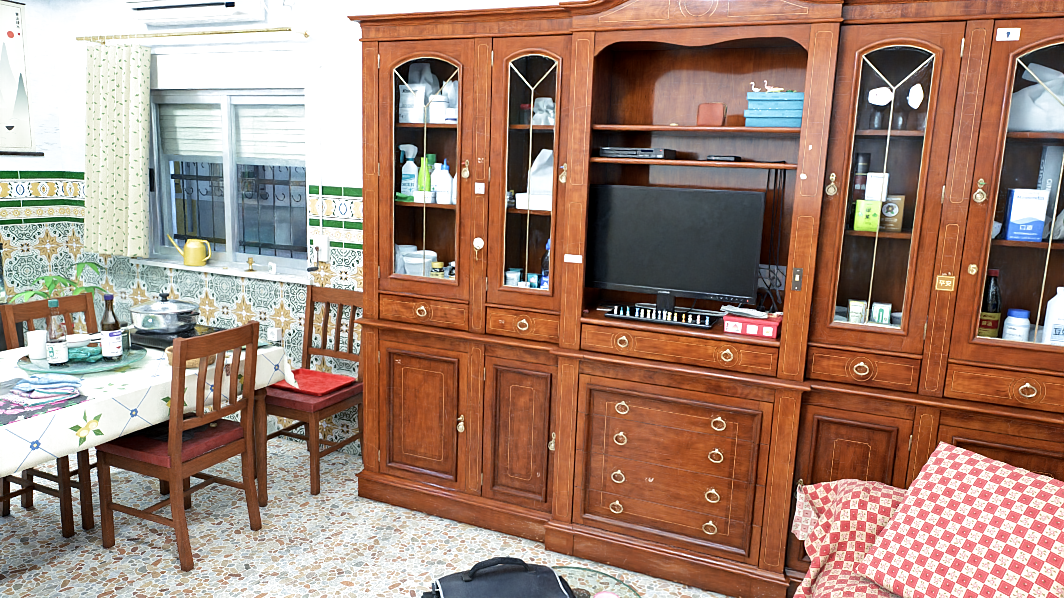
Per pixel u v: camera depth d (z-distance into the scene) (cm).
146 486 366.3
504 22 298.2
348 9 374.2
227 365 311.2
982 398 250.0
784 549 279.6
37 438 241.1
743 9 257.5
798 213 260.1
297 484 374.7
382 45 322.8
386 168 331.2
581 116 286.5
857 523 235.1
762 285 312.9
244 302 430.2
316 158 395.7
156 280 456.6
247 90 417.1
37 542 311.1
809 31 250.8
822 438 273.4
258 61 403.2
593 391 302.1
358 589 285.9
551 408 315.8
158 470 291.0
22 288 461.5
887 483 264.9
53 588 279.2
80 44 454.2
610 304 328.1
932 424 257.0
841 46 251.4
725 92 306.2
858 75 250.7
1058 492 201.7
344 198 391.2
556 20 289.5
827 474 274.6
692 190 289.0
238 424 323.4
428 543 322.0
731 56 303.1
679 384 287.0
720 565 289.4
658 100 317.6
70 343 307.6
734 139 307.5
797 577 282.5
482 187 312.6
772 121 265.0
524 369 317.5
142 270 460.3
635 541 303.7
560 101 293.6
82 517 322.0
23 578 285.0
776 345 269.1
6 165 446.4
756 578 282.8
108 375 290.1
